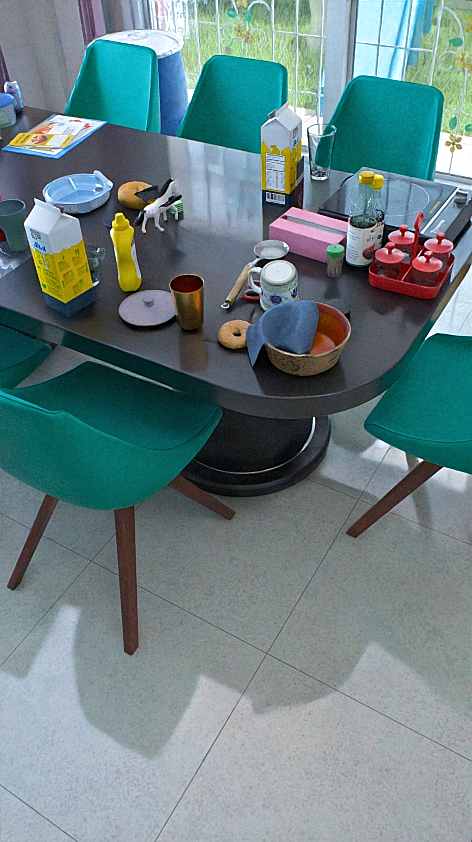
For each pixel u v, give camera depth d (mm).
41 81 4130
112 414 1889
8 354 2096
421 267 1657
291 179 2011
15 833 1574
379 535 2115
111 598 1999
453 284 1755
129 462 1523
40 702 1789
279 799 1601
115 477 1512
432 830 1543
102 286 1797
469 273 3108
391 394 1906
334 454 2361
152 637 1906
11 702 1792
